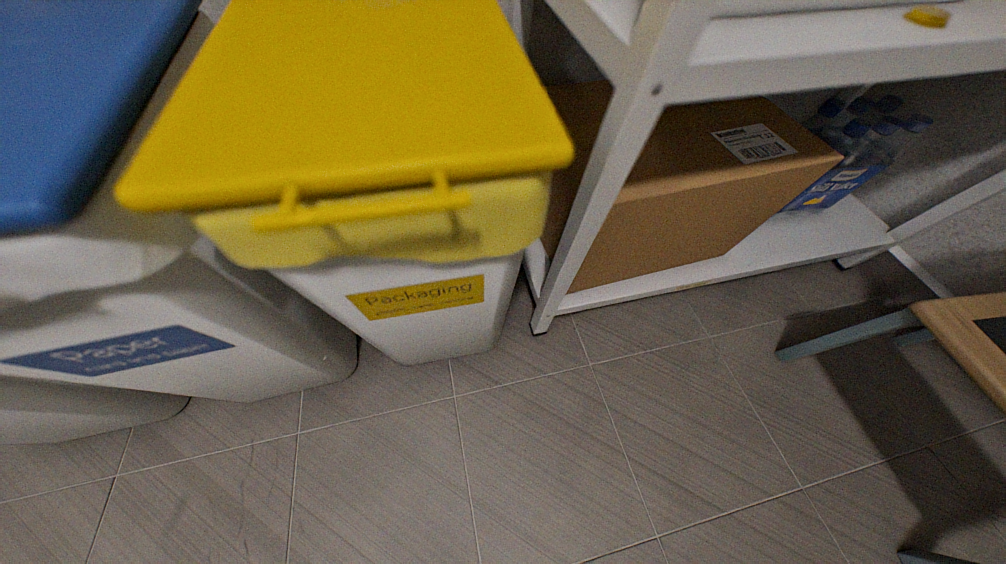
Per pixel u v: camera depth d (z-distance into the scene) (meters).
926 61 0.240
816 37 0.221
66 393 0.388
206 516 0.474
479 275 0.317
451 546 0.466
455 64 0.235
